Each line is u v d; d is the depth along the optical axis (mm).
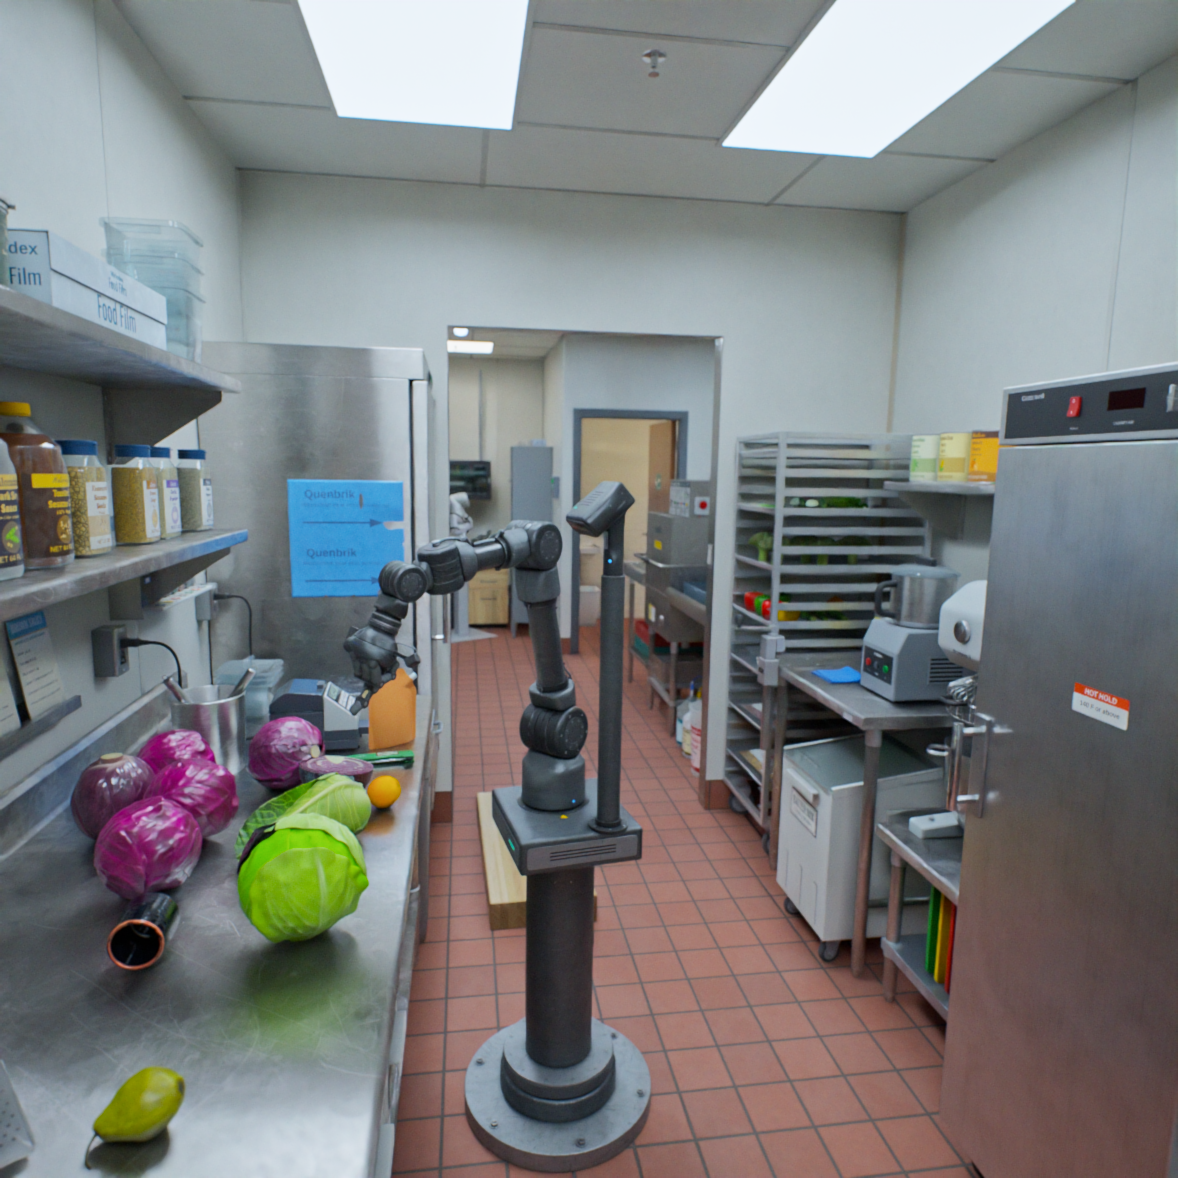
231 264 3040
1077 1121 1443
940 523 3141
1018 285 2819
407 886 1386
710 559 3723
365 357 2667
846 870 2573
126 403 1968
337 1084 933
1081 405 1419
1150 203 2276
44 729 1568
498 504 8546
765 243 3498
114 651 1886
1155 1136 1279
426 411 2725
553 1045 1971
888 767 2971
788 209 3490
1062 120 2602
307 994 1091
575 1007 1967
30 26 1632
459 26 2084
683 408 6923
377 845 1526
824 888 2582
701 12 2023
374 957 1176
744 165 3021
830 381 3632
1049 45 2153
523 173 3135
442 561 1543
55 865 1432
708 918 2915
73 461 1798
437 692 3474
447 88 2423
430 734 2361
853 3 1957
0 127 1523
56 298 1258
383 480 2734
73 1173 811
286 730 1747
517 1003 2434
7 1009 1053
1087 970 1417
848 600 3803
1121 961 1343
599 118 2638
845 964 2653
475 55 2228
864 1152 1916
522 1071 1967
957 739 1678
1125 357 2366
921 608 2505
